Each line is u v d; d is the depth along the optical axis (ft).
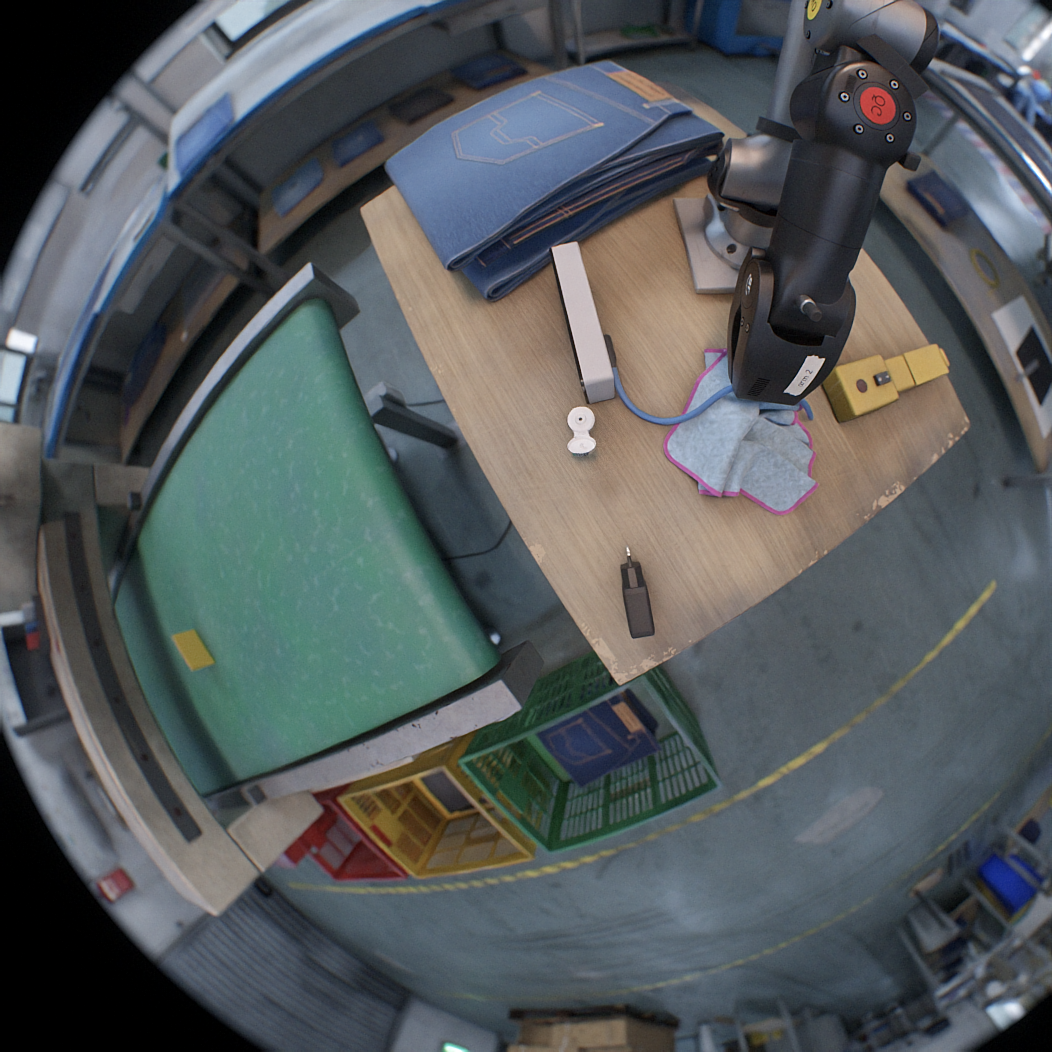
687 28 3.541
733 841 3.559
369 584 1.178
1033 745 3.545
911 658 3.607
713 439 1.095
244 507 1.183
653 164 1.003
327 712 1.167
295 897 3.453
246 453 1.188
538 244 1.110
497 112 0.912
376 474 1.223
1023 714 3.568
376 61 2.286
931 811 3.543
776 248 0.650
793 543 1.181
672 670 3.612
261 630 1.173
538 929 3.509
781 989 3.400
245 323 3.701
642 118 0.903
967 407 3.669
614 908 3.528
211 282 3.043
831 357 0.792
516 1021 2.942
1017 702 3.576
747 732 3.596
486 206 0.904
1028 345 3.016
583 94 0.904
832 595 3.625
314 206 3.068
